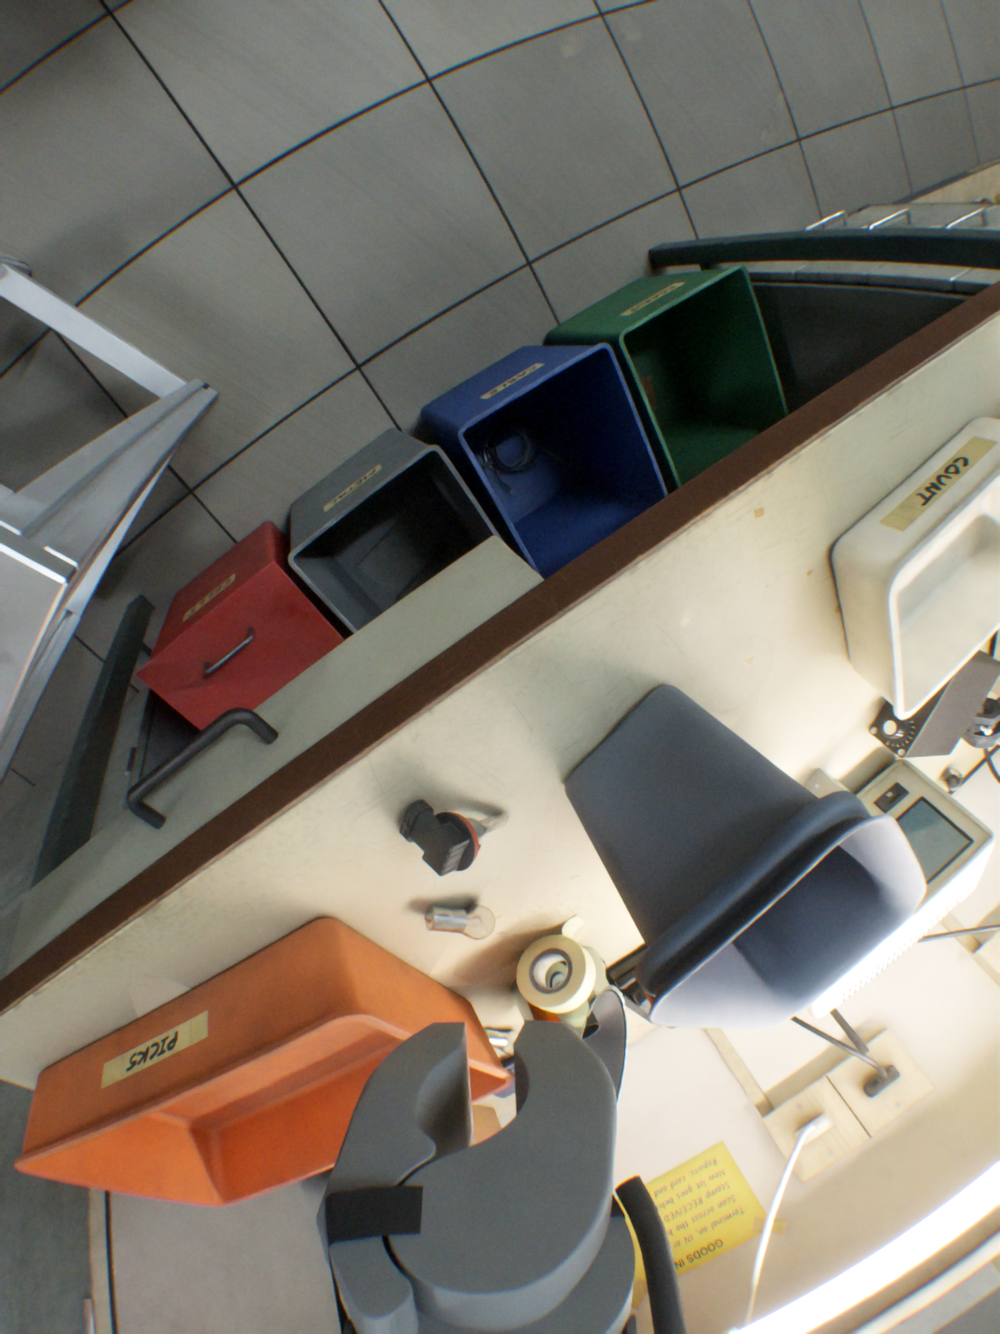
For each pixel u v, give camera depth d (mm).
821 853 194
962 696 402
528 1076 152
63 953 289
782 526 292
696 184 855
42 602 177
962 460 283
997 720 476
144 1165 349
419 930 366
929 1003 521
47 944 304
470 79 665
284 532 971
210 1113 416
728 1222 471
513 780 320
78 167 561
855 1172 449
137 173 599
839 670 381
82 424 757
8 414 702
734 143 824
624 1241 100
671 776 278
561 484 1099
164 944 297
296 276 763
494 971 428
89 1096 285
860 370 289
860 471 292
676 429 1069
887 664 322
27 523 183
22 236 581
